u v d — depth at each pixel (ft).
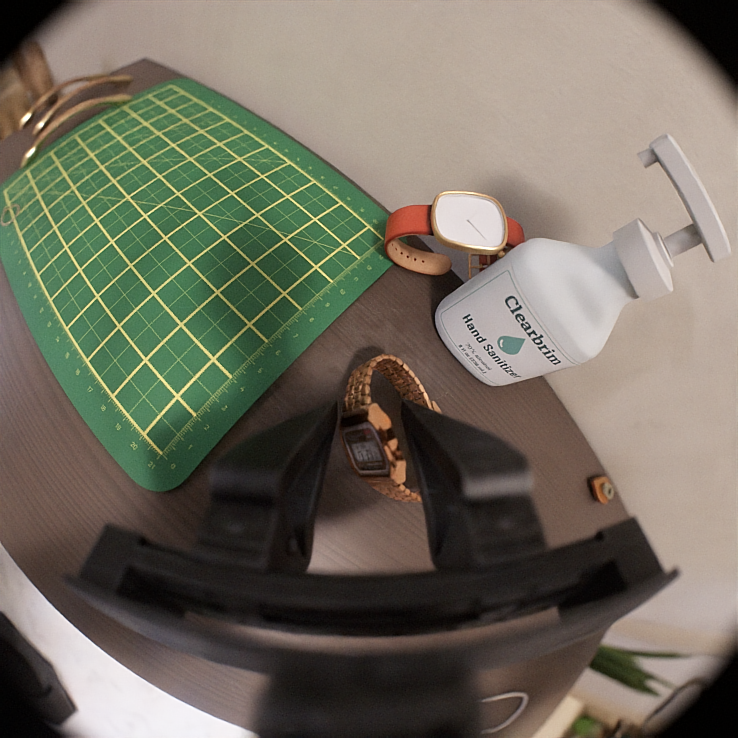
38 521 0.270
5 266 0.302
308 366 0.508
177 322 0.437
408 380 0.508
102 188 0.415
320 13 0.321
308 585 0.171
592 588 0.164
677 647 1.673
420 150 0.522
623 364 0.548
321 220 0.572
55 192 0.366
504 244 0.434
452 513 0.317
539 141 0.360
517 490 0.219
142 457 0.374
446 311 0.562
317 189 0.588
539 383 0.701
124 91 0.470
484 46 0.269
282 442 0.292
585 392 0.695
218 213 0.499
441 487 0.345
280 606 0.165
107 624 0.268
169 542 0.363
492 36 0.246
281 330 0.496
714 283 0.267
